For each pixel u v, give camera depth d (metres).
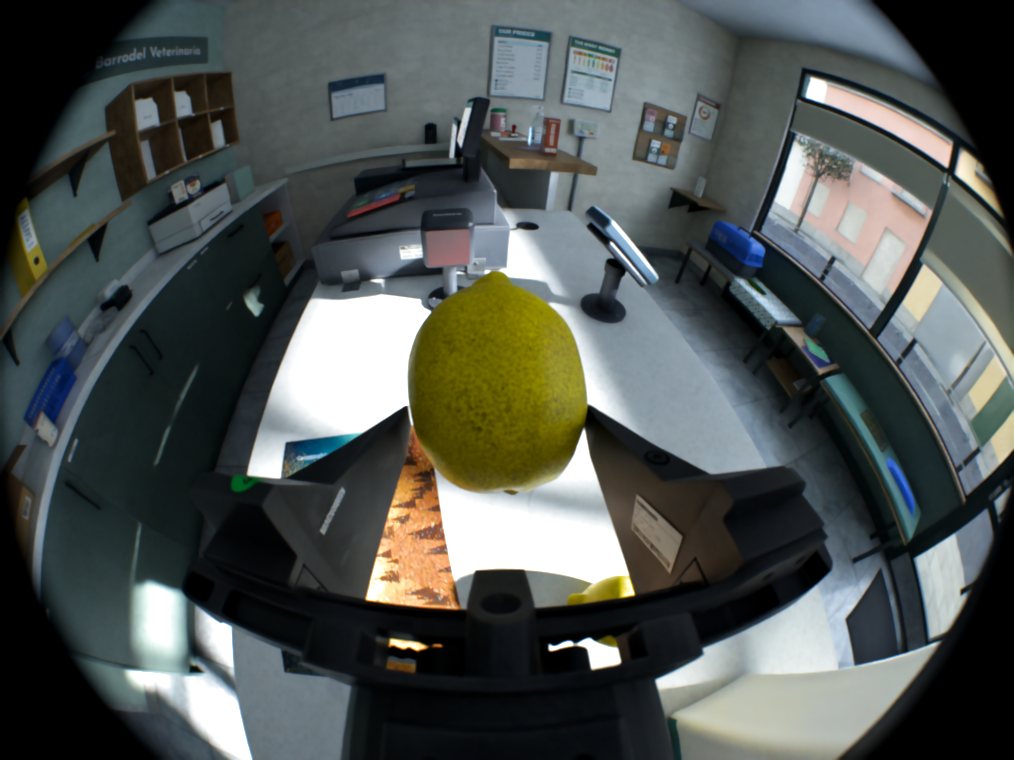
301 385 0.418
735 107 1.680
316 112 1.470
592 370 0.485
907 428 0.857
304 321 0.520
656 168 2.323
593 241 0.844
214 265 1.110
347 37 1.087
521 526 0.317
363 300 0.571
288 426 0.368
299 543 0.052
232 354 1.324
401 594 0.254
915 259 0.668
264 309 1.684
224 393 1.230
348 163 1.868
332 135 1.656
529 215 0.951
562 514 0.329
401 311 0.552
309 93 1.332
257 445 0.340
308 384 0.421
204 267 1.028
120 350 0.517
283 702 0.138
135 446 0.564
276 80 1.135
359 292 0.590
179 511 0.737
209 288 1.090
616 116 1.929
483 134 1.528
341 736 0.130
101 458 0.375
